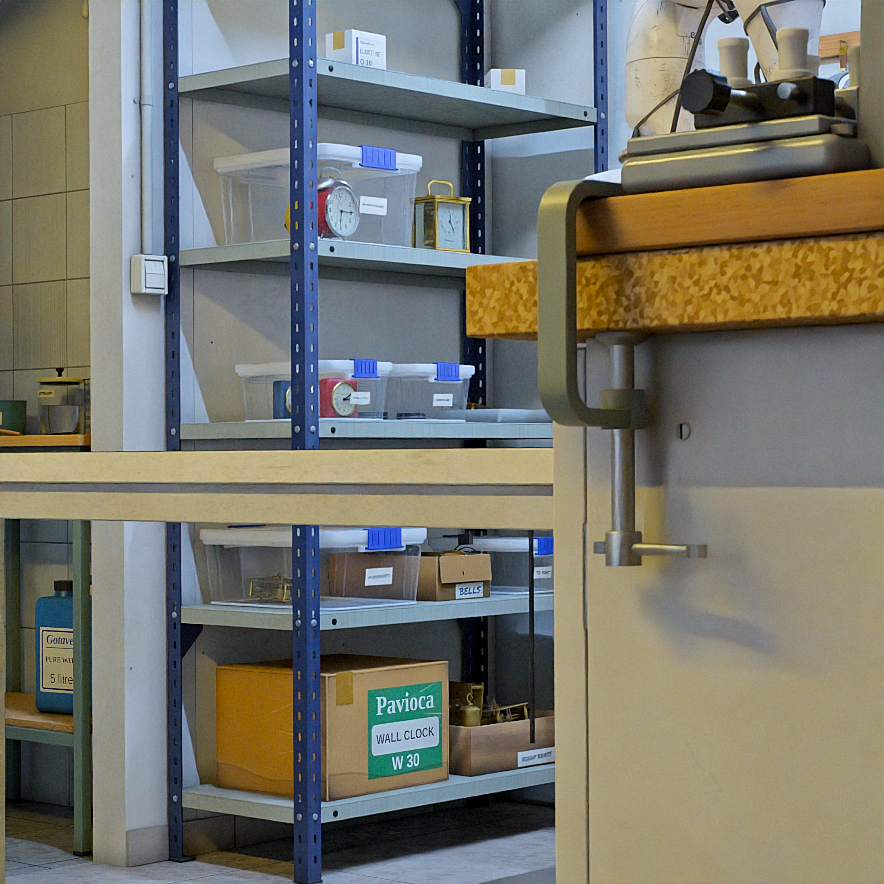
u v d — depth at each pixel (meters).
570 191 0.861
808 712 0.853
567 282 0.857
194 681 4.433
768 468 0.866
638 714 0.908
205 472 2.067
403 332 4.898
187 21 4.436
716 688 0.882
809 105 0.828
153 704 4.353
